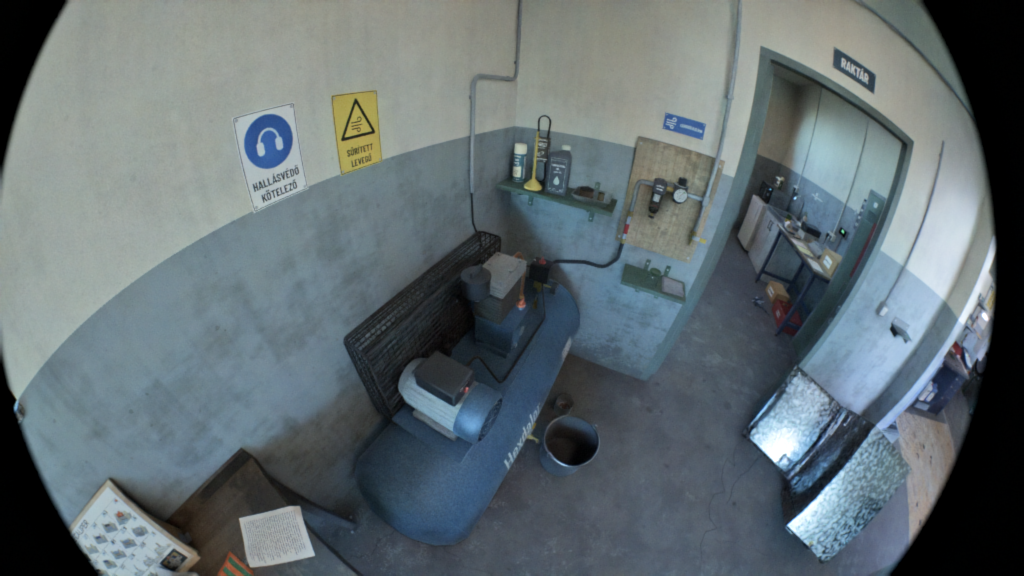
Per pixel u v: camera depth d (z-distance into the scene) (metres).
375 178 0.783
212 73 0.294
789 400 1.098
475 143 1.188
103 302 0.191
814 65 0.543
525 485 1.282
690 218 1.218
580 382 1.863
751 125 0.874
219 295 0.449
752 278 2.993
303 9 0.387
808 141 2.453
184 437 0.354
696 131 1.032
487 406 0.739
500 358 1.104
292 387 0.682
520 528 1.079
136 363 0.259
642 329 1.668
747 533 0.780
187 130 0.297
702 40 0.810
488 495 0.812
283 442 0.662
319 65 0.494
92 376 0.147
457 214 1.244
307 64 0.467
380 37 0.597
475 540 1.019
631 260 1.506
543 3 1.047
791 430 1.016
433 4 0.684
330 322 0.777
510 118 1.389
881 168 0.985
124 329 0.237
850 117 1.381
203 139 0.334
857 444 0.476
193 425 0.384
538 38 1.160
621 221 1.417
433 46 0.771
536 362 1.188
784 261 2.666
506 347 1.076
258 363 0.567
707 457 1.288
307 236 0.637
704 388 1.738
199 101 0.296
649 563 0.828
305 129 0.535
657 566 0.802
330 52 0.501
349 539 0.925
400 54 0.680
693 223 1.220
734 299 2.626
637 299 1.595
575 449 1.450
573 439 1.477
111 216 0.194
